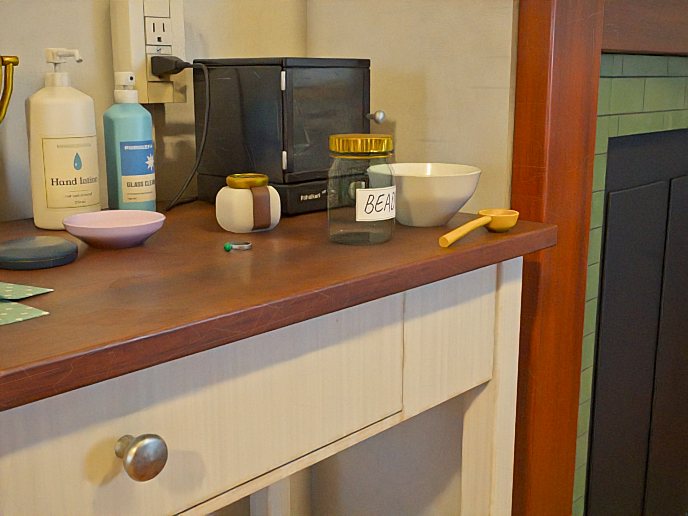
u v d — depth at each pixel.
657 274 1.346
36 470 0.463
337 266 0.633
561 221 0.972
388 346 0.684
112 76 0.922
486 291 0.788
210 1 1.004
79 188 0.778
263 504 1.105
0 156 0.842
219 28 1.020
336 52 1.098
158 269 0.624
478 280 0.775
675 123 1.275
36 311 0.510
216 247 0.704
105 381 0.488
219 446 0.562
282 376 0.597
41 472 0.466
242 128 0.872
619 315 1.258
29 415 0.455
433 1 0.982
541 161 0.930
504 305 0.806
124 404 0.500
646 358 1.363
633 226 1.249
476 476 0.853
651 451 1.441
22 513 0.461
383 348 0.680
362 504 1.201
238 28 1.041
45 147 0.763
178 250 0.692
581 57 0.951
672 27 1.138
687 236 1.420
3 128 0.840
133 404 0.505
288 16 1.100
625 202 1.216
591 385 1.187
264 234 0.761
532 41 0.915
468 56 0.962
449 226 0.800
